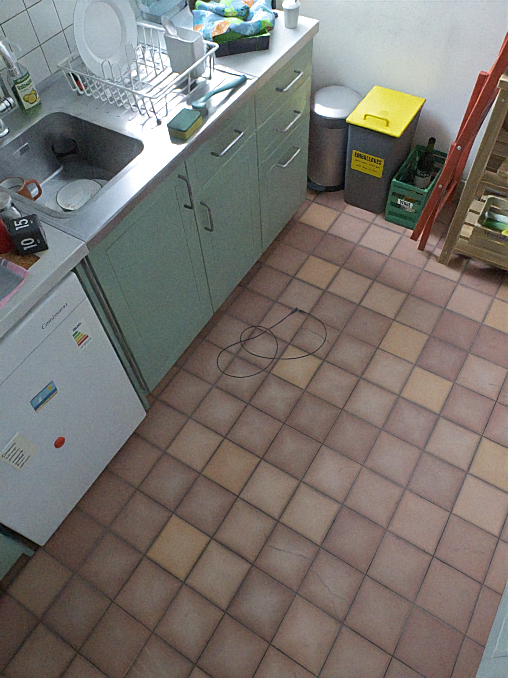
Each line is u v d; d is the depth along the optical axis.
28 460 1.396
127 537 1.725
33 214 1.199
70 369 1.399
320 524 1.718
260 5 1.708
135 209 1.379
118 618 1.592
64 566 1.683
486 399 1.940
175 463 1.860
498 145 2.025
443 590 1.591
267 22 1.663
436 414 1.916
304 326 2.165
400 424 1.901
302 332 2.149
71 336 1.343
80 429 1.567
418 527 1.698
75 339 1.363
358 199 2.497
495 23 1.922
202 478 1.824
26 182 1.506
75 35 1.442
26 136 1.518
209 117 1.499
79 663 1.531
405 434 1.879
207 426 1.934
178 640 1.551
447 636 1.524
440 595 1.584
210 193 1.673
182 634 1.559
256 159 1.846
